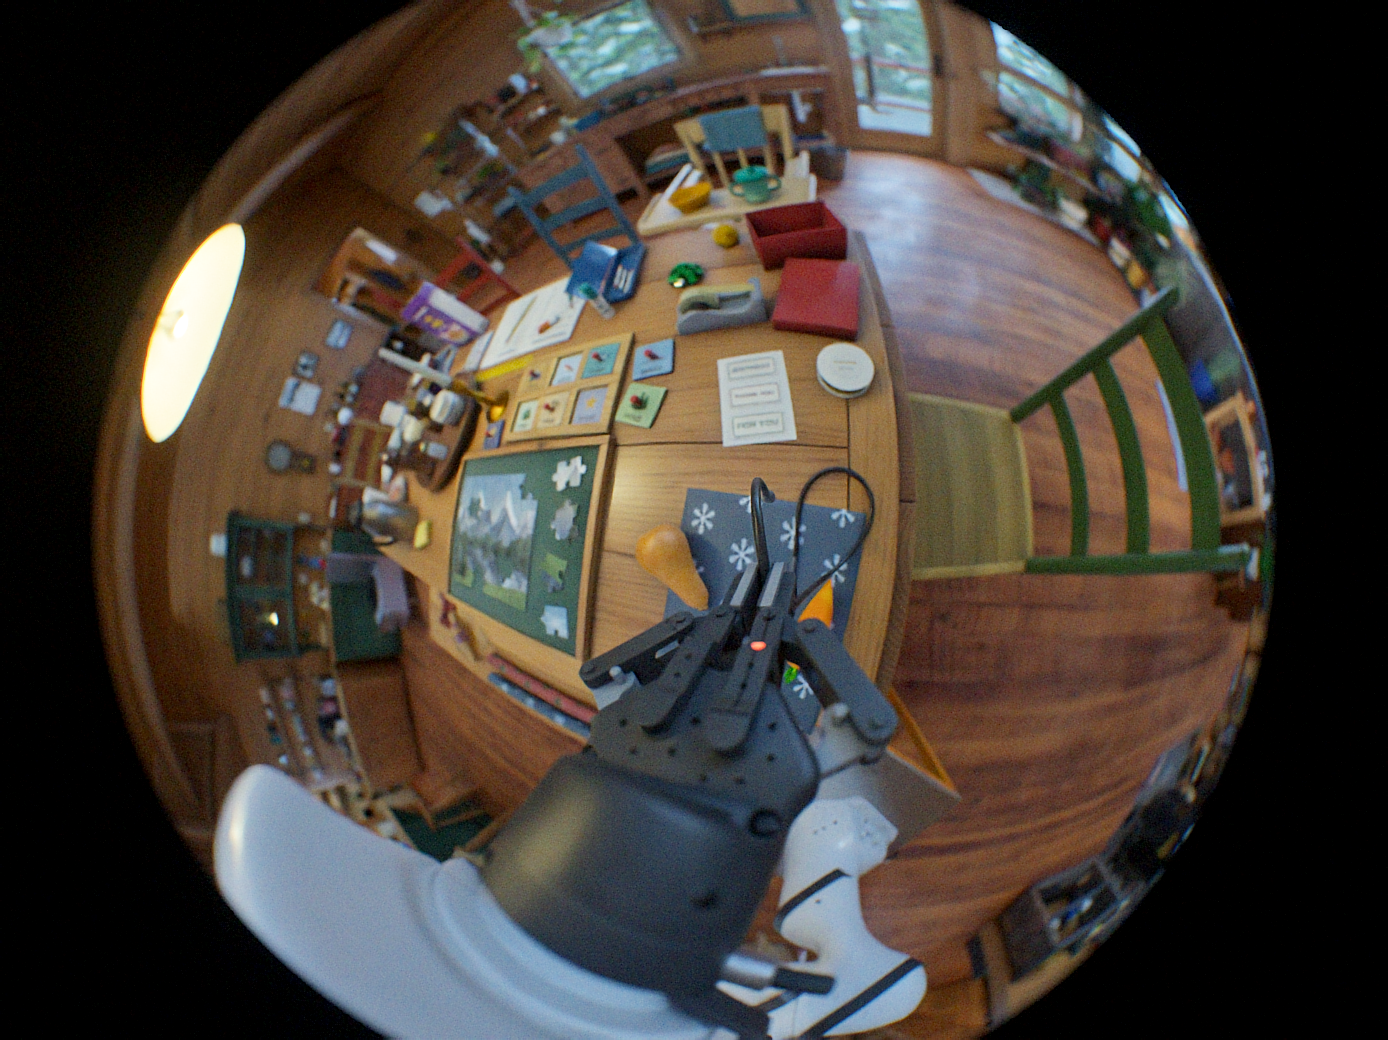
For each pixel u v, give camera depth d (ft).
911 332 3.079
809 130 3.180
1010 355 2.387
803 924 0.422
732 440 1.337
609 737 0.290
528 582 1.674
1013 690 2.076
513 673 2.873
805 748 0.224
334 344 4.656
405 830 3.288
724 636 0.400
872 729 0.207
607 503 1.549
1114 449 1.431
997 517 1.506
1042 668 1.909
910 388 3.089
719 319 1.348
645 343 1.597
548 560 1.616
